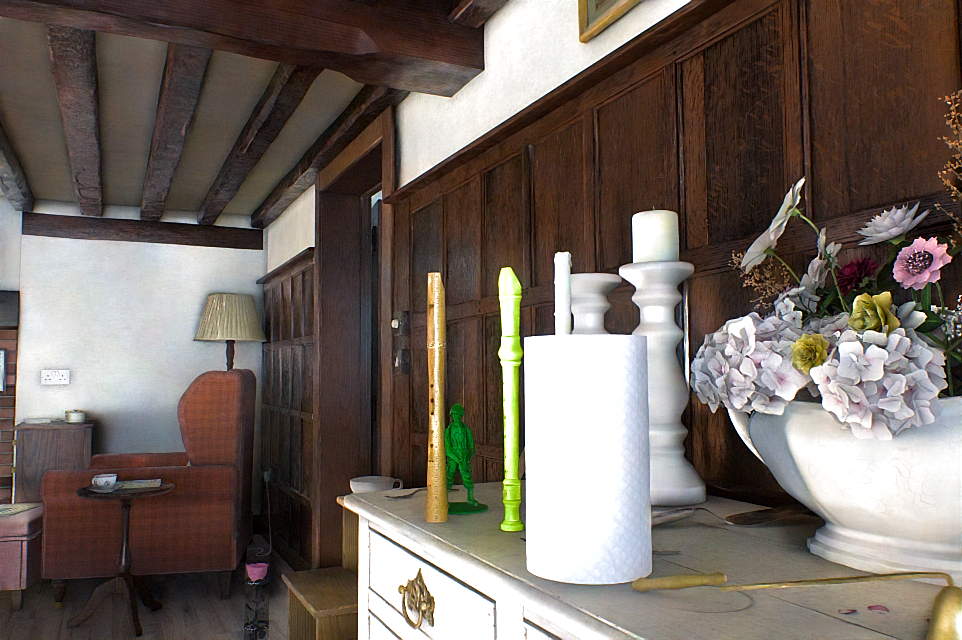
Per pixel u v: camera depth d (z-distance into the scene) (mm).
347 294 3794
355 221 3837
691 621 599
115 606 3532
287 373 4478
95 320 4765
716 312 1305
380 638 1132
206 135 3455
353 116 2995
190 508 3626
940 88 960
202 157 3811
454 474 1101
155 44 2494
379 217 3901
